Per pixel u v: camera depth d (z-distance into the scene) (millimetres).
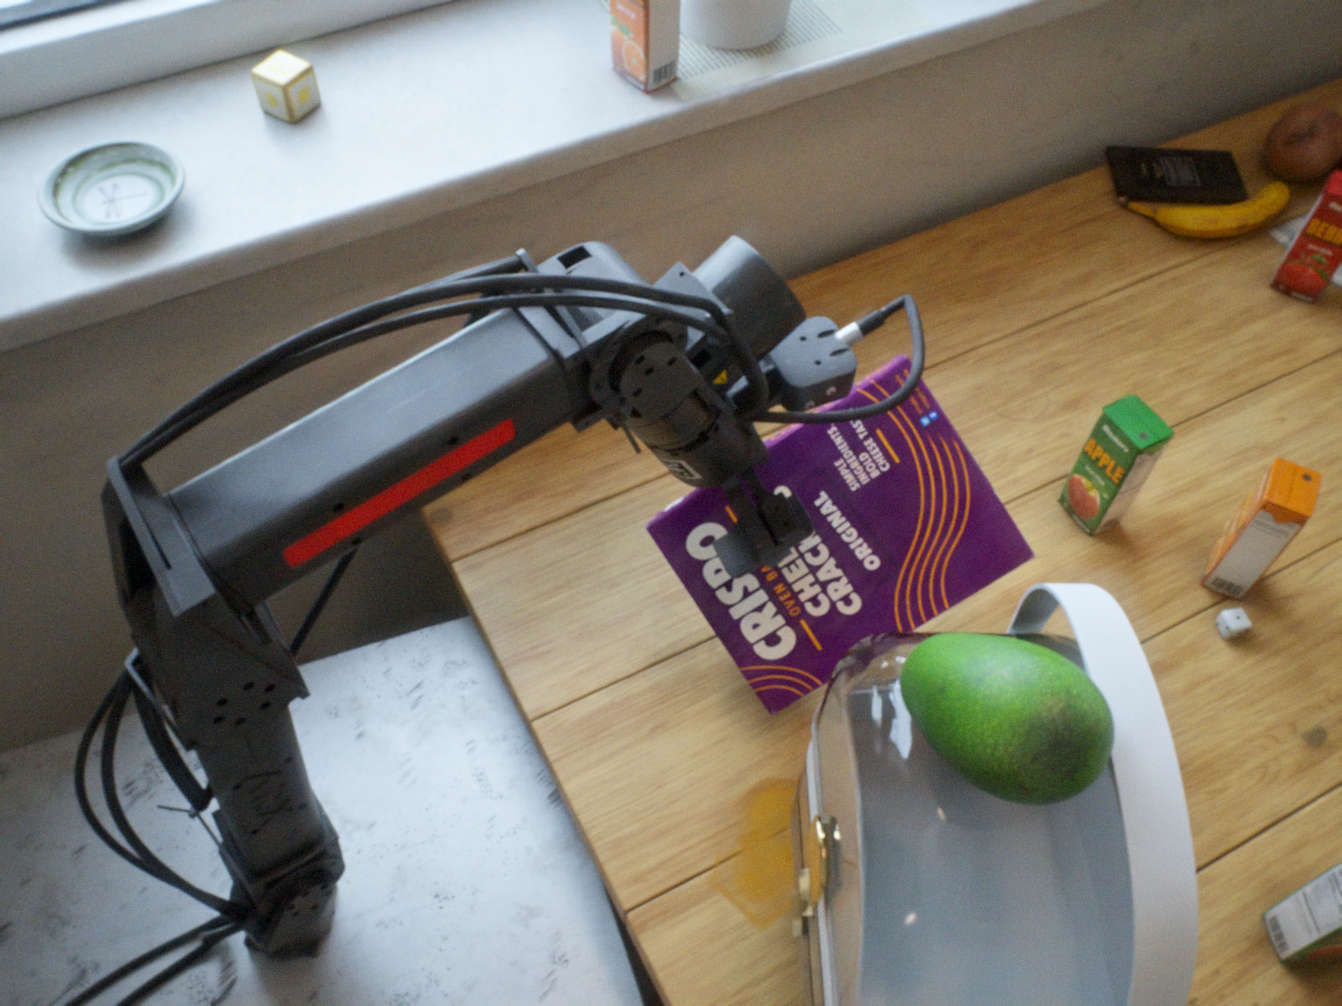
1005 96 1135
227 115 881
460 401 543
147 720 654
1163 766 500
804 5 983
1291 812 835
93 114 878
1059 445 1024
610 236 1020
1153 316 1118
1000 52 1084
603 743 852
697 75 923
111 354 864
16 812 900
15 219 809
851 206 1148
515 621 910
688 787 835
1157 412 1049
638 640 902
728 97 912
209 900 750
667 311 557
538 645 898
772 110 945
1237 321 1117
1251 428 1040
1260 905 795
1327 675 899
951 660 515
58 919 855
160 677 550
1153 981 482
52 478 924
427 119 884
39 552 976
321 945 846
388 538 1191
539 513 969
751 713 869
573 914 865
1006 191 1255
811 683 808
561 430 1021
